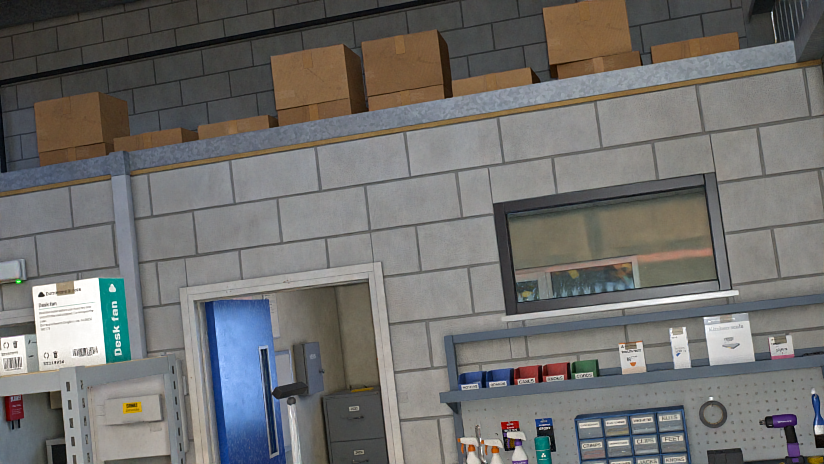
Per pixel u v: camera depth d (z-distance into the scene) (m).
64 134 6.103
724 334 4.372
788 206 4.547
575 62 5.391
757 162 4.588
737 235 4.593
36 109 6.154
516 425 4.686
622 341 4.691
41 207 5.457
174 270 5.251
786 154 4.560
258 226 5.152
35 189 5.470
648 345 4.666
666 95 4.700
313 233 5.079
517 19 8.247
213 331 5.296
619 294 4.704
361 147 5.041
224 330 5.414
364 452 7.710
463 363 4.864
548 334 4.775
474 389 4.576
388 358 4.941
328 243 5.058
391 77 5.626
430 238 4.934
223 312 5.433
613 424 4.477
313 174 5.095
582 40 5.384
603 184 4.748
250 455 5.551
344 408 7.767
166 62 8.984
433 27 8.413
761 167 4.586
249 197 5.172
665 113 4.697
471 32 8.333
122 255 5.264
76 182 5.413
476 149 4.902
